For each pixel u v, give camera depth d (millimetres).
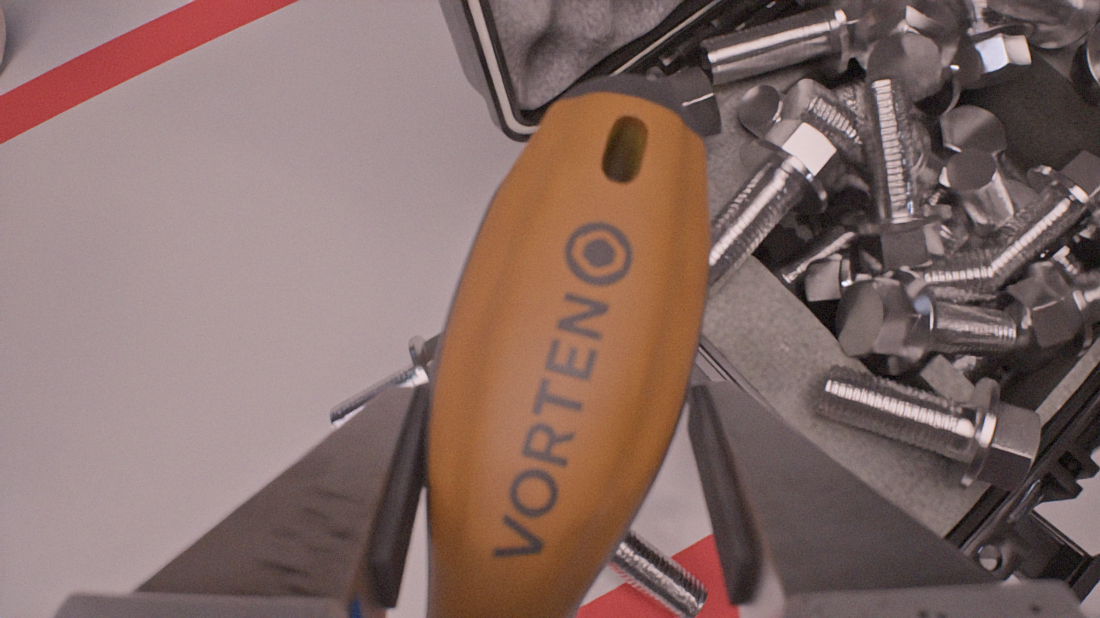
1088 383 212
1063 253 246
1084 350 211
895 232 211
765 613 72
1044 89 261
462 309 91
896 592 63
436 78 334
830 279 234
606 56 237
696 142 101
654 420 88
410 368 267
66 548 269
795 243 288
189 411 286
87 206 318
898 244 214
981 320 217
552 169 93
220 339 295
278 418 284
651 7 236
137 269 307
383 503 83
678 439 278
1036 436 181
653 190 92
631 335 86
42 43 350
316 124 328
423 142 323
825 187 221
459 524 85
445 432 88
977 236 251
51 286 305
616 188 90
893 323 203
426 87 332
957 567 69
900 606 62
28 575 266
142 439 282
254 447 281
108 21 353
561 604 86
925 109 253
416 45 340
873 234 216
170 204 317
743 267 230
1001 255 230
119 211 316
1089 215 216
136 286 304
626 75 101
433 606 87
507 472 83
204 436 282
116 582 265
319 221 312
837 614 61
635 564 244
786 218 292
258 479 276
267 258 307
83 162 326
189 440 282
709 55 235
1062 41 242
